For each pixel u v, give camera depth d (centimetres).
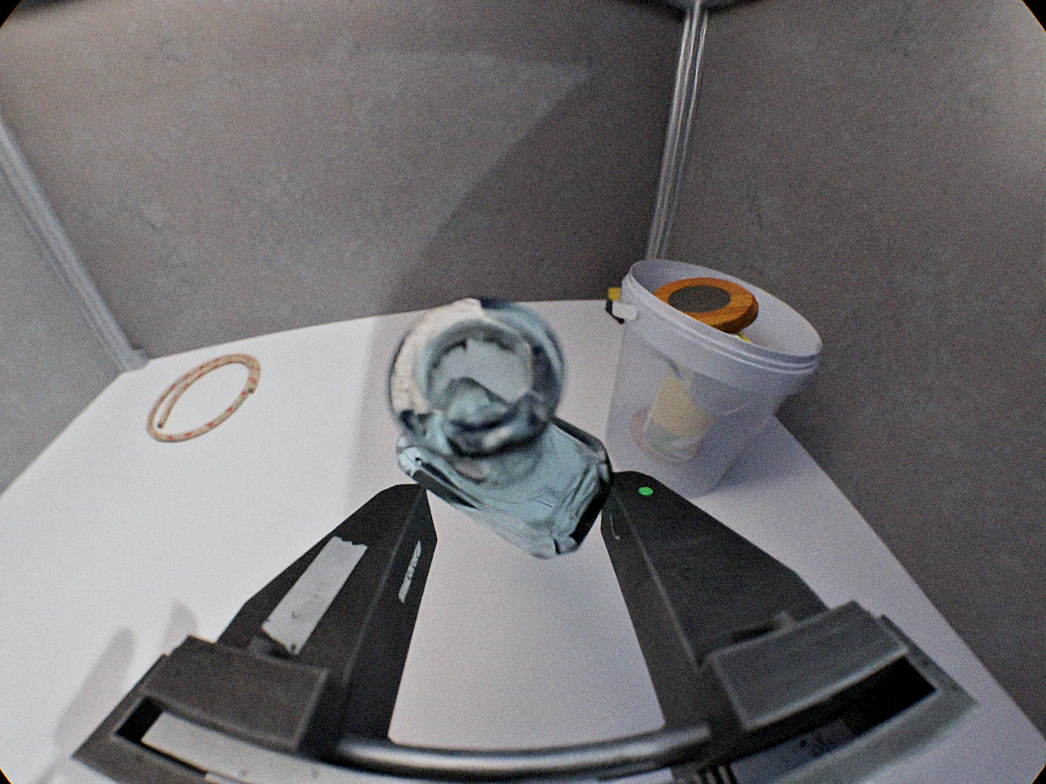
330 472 33.3
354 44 29.9
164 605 17.7
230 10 20.7
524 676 19.8
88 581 16.3
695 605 5.2
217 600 19.7
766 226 39.9
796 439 41.1
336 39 28.6
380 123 39.7
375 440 37.6
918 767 9.4
